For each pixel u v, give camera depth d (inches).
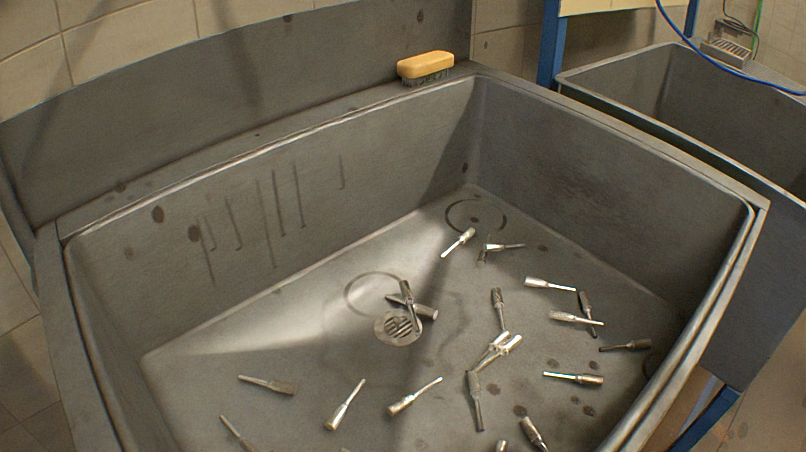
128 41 15.60
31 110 13.63
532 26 32.75
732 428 41.42
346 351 21.41
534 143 26.43
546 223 28.32
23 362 17.60
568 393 19.39
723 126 39.12
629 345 20.84
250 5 18.59
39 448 19.84
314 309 23.39
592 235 25.85
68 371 10.71
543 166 26.64
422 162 27.80
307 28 20.96
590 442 17.36
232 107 20.46
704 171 19.44
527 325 22.57
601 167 23.51
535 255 26.55
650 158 20.91
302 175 22.29
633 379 19.69
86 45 14.35
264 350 21.28
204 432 17.61
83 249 15.82
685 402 38.58
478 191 31.47
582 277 25.11
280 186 21.70
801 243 18.50
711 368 26.18
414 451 17.47
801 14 62.92
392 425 18.42
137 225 17.33
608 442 9.68
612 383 19.62
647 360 20.48
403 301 23.46
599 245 25.72
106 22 14.48
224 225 20.52
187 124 19.27
